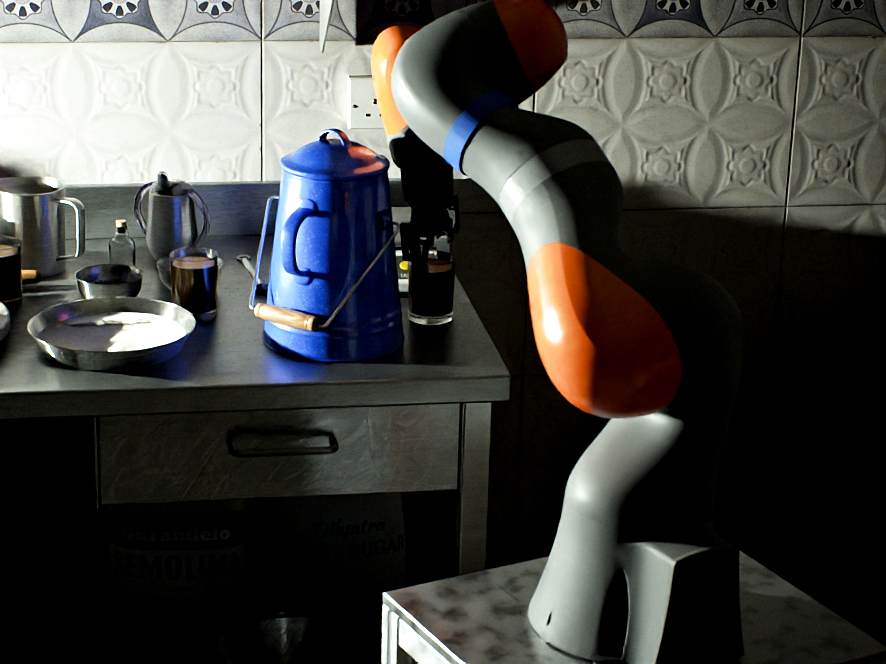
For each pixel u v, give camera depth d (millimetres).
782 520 3787
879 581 3864
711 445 2340
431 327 3002
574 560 2369
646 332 2235
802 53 3483
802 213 3584
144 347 2872
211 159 3386
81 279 3072
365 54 3366
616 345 2227
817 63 3493
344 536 3393
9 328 2894
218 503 3338
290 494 2870
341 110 3392
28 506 3155
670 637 2307
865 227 3611
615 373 2228
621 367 2226
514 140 2383
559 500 3701
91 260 3260
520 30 2447
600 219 2320
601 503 2333
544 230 2334
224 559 3333
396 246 3165
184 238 3233
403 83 2451
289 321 2829
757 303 3629
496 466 3658
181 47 3315
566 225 2316
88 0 3267
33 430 3166
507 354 3588
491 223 3500
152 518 3321
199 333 2953
